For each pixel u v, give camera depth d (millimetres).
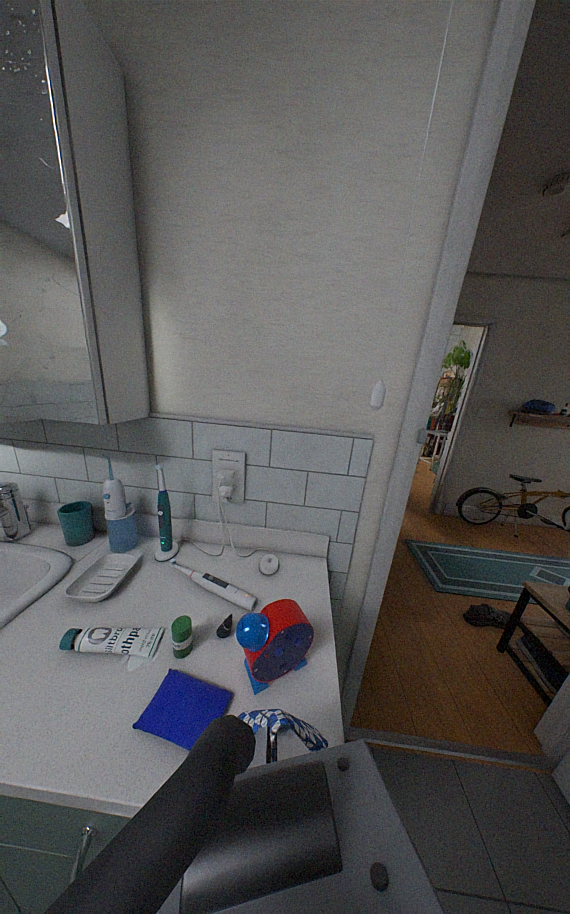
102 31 415
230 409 586
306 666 407
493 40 377
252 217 474
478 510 2732
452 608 1553
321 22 393
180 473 636
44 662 379
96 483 663
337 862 87
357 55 401
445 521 2642
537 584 1189
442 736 961
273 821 94
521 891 669
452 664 1225
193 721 316
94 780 276
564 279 2083
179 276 512
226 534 671
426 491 3427
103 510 677
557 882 687
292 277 498
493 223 1509
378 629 1371
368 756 129
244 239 485
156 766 289
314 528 654
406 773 859
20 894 399
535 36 731
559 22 450
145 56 420
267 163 449
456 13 380
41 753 291
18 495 619
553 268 1935
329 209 462
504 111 400
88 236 395
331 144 435
